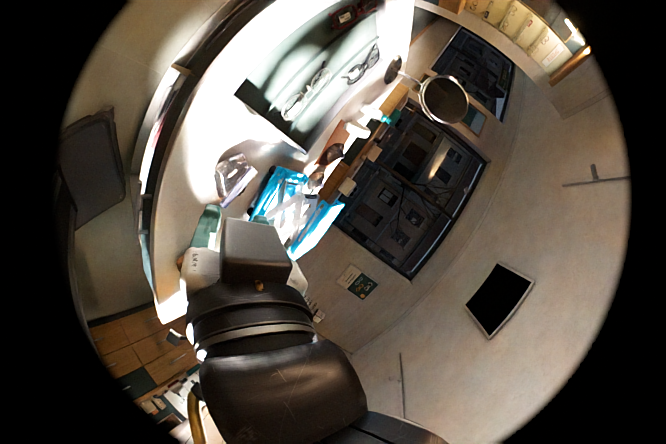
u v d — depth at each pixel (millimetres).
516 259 919
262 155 292
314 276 2393
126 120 244
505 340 493
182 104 158
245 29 109
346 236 2341
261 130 249
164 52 234
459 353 790
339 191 2240
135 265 515
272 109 231
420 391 701
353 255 2278
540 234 737
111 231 292
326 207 304
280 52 162
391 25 280
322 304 2361
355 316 2247
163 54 236
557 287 321
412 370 1037
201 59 160
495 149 1829
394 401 758
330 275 2341
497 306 800
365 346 2178
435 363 905
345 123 500
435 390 604
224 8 267
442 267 2005
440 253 2022
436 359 942
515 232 1107
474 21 683
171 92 263
